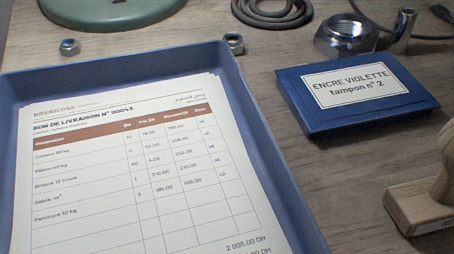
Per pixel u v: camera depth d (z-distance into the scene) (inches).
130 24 16.17
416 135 12.18
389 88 12.74
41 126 12.28
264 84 13.92
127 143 11.76
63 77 13.06
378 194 10.72
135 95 13.23
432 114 12.80
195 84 13.58
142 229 9.80
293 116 12.81
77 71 13.06
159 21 16.72
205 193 10.51
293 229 9.79
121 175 10.95
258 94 13.56
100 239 9.63
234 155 11.40
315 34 15.06
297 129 12.41
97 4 16.34
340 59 13.92
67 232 9.77
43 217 10.07
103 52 15.33
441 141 8.68
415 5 17.49
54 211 10.18
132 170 11.07
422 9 17.25
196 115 12.54
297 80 13.09
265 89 13.73
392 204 9.86
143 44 15.67
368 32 14.45
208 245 9.49
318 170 11.30
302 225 9.31
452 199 9.49
